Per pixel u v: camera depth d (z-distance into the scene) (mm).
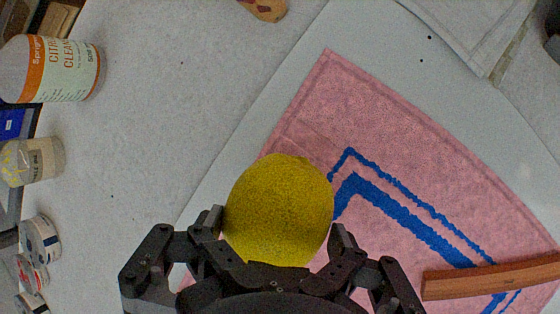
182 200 296
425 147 212
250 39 252
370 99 219
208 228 172
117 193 324
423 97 209
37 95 228
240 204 191
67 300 418
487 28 181
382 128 220
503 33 176
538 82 178
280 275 137
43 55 212
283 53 246
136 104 298
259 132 252
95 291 377
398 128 216
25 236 355
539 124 184
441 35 189
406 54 207
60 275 409
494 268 196
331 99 228
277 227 179
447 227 214
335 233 196
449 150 206
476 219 205
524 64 180
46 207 388
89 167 335
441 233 216
